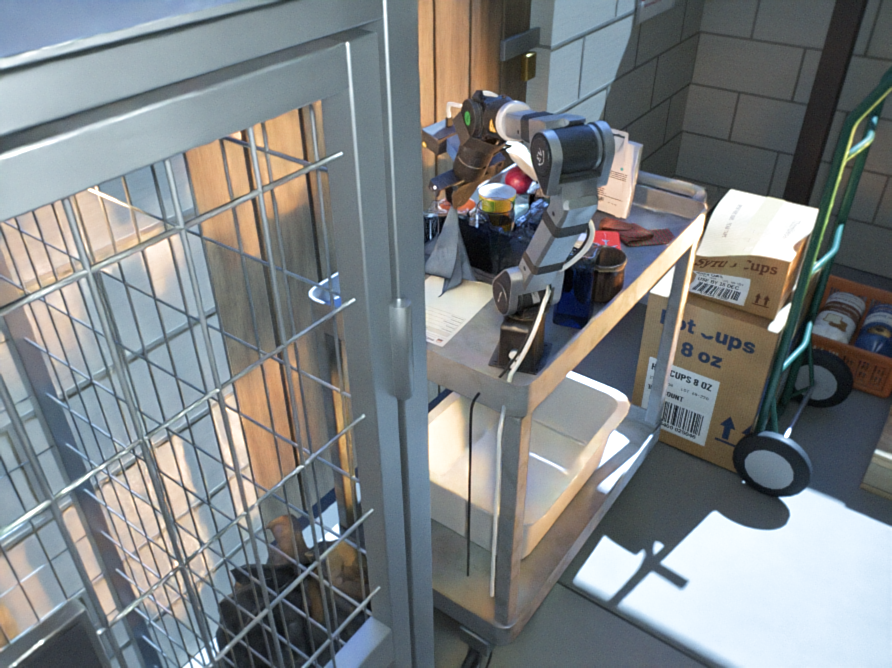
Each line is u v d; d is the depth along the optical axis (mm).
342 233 471
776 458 1985
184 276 1316
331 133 435
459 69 1853
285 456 1809
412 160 473
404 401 567
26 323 1044
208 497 922
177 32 312
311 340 1741
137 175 1175
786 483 2003
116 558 1327
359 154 434
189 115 333
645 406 2216
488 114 1131
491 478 1871
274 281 428
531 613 1569
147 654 1479
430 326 1344
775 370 1935
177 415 403
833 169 1629
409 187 480
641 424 2033
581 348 1269
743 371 1967
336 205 462
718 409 2068
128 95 305
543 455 1935
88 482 1222
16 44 245
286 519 1367
